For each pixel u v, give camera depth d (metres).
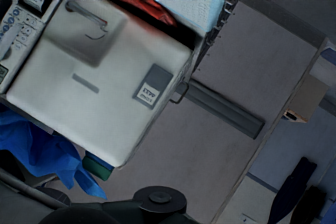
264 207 8.671
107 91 1.781
